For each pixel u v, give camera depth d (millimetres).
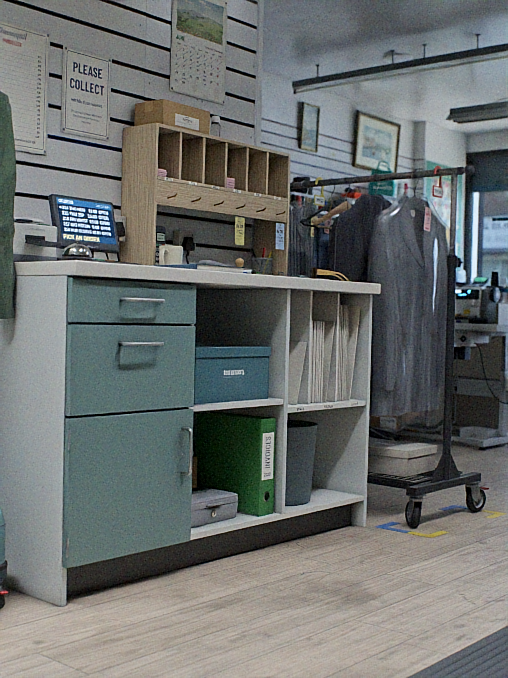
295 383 3250
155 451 2657
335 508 3449
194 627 2315
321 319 3420
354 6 6185
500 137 10063
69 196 2968
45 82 3025
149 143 3189
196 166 3368
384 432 5829
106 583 2632
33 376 2519
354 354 3480
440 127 9902
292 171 8252
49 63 3040
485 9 6162
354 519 3518
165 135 3305
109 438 2528
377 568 2913
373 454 3719
